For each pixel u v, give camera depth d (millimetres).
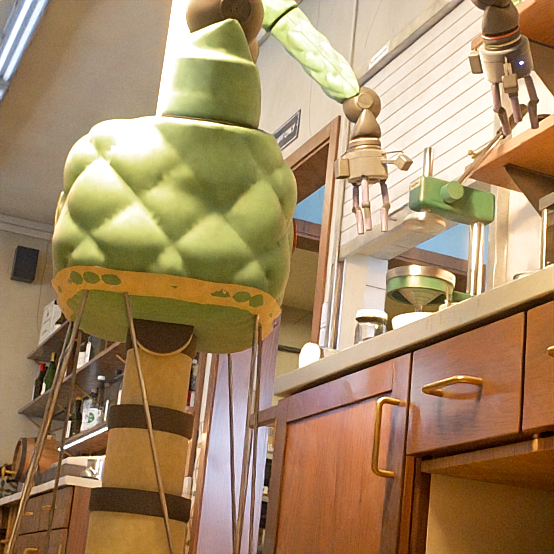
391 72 3650
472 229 2496
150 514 1608
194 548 4515
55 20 5239
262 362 4847
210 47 1653
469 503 1851
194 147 1630
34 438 6539
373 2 3974
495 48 1887
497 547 1853
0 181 7311
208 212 1629
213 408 4665
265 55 4990
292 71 4616
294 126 4448
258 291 1622
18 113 6273
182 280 1603
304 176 4406
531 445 1564
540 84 2852
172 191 1625
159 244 1607
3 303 7835
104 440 5842
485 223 2506
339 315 3689
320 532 2079
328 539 2042
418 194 2446
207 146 1630
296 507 2200
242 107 1664
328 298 3722
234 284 1610
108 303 1638
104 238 1603
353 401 2052
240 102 1661
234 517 1812
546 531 1896
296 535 2173
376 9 3936
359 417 2029
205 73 1645
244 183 1642
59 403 7149
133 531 1599
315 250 5228
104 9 5101
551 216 2136
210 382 4734
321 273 3882
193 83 1650
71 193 1640
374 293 3754
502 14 1847
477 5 1858
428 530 1812
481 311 1691
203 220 1625
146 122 1668
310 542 2109
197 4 1665
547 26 2622
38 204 7656
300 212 5096
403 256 5236
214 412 4663
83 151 1655
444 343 1792
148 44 5376
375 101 2279
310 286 8123
